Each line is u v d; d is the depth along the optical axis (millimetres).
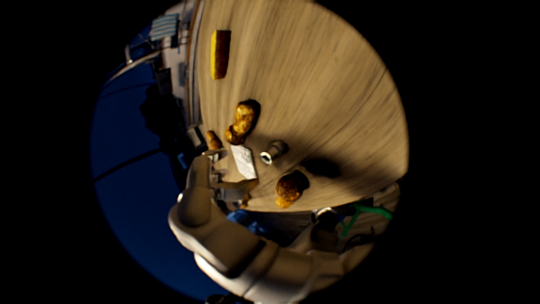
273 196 306
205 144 2337
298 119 134
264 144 224
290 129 153
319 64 71
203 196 98
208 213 80
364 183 75
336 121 91
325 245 134
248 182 171
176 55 1101
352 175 91
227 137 233
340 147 98
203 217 73
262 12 56
